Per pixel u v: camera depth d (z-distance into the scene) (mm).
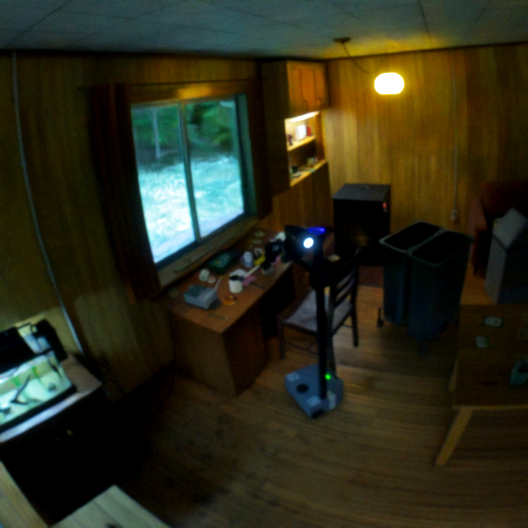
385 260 2124
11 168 1177
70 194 1451
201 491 776
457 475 681
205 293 1737
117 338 1497
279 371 1801
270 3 1085
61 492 478
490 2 1158
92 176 1590
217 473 916
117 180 1649
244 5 1081
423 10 1327
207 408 1434
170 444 1094
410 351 1810
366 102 3895
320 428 1248
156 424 1240
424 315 1766
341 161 4087
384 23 1641
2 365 671
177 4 972
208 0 972
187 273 2140
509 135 3081
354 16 1423
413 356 1750
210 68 2591
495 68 3135
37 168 1303
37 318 1105
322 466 957
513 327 1092
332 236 4049
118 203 1630
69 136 1490
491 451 749
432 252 2046
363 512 606
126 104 1757
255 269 1775
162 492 728
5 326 936
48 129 1383
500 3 1170
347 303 2014
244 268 2186
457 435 774
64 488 511
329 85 4113
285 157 3193
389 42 2581
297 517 622
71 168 1479
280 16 1318
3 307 964
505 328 1109
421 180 3603
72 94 1525
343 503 685
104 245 1585
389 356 1808
